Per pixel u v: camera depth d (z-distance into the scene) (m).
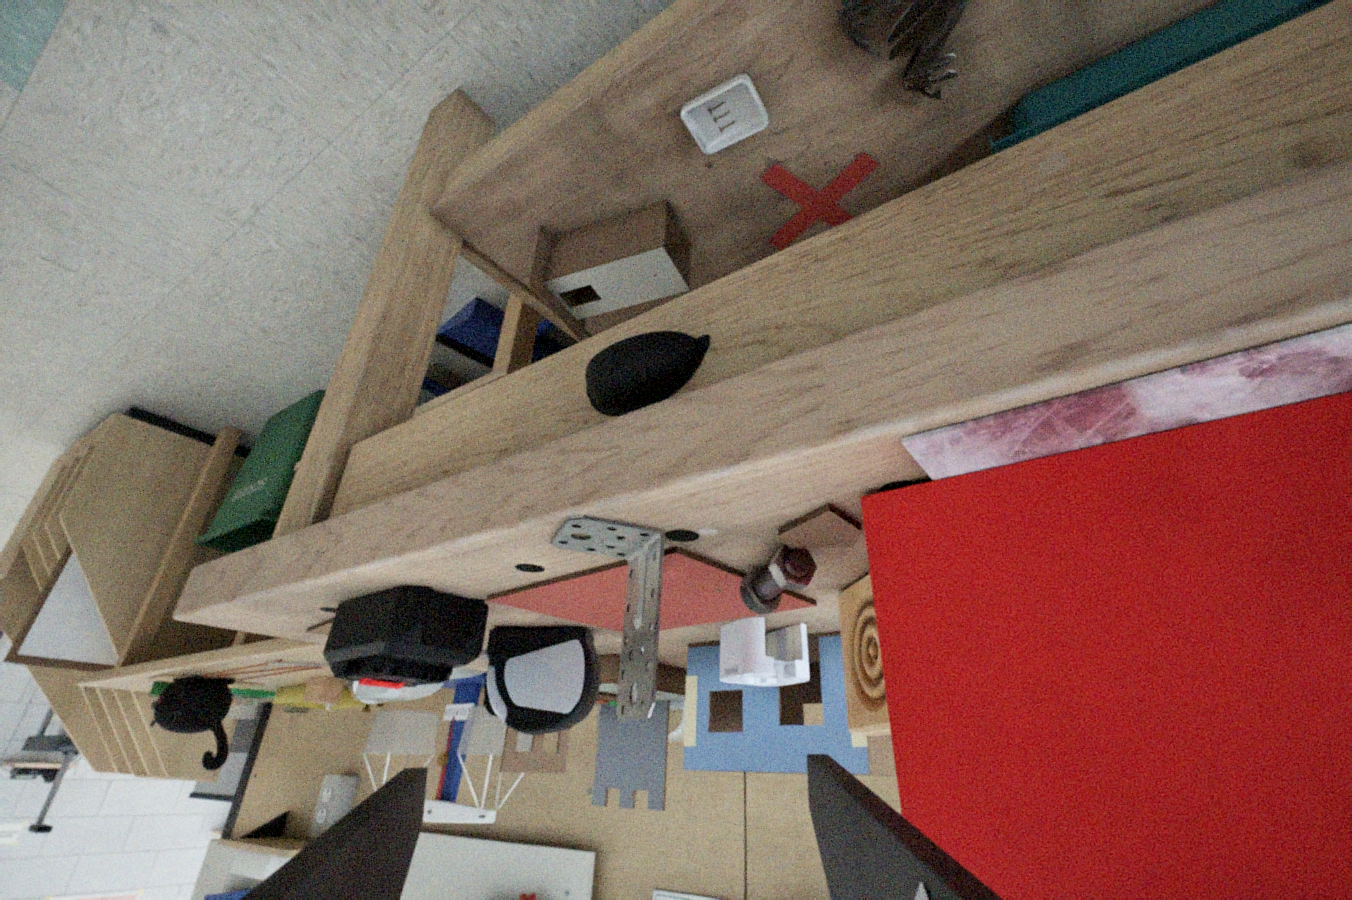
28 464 2.129
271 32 0.853
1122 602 0.211
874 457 0.251
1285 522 0.194
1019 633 0.226
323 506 0.608
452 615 0.458
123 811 4.001
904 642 0.246
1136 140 0.282
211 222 1.155
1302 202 0.183
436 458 0.526
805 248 0.376
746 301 0.386
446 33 0.848
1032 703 0.217
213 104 0.948
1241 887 0.175
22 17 0.843
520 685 0.532
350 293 1.319
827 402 0.251
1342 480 0.190
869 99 0.658
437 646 0.442
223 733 1.297
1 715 3.684
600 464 0.315
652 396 0.395
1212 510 0.205
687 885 0.891
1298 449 0.198
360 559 0.416
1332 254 0.174
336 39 0.859
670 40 0.610
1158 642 0.203
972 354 0.224
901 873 0.087
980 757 0.220
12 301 1.370
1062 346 0.206
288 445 1.572
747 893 0.840
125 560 1.650
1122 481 0.223
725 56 0.622
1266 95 0.257
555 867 0.991
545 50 0.865
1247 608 0.193
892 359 0.242
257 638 1.210
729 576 0.390
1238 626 0.193
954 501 0.253
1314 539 0.189
